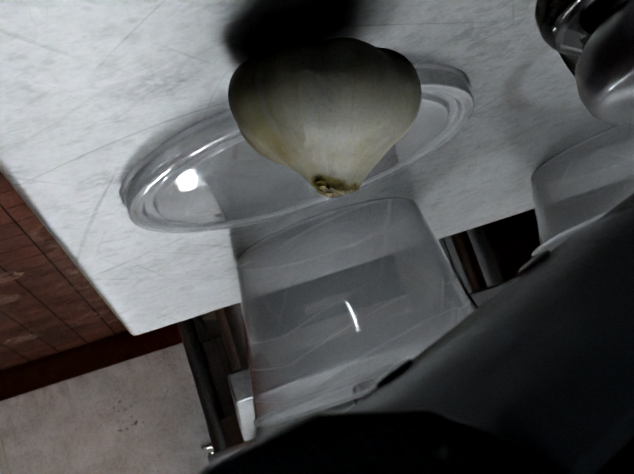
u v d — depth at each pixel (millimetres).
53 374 5497
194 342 3317
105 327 5311
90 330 5255
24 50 223
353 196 451
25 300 4223
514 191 565
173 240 419
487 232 2344
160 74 259
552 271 52
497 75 355
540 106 413
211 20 240
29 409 5435
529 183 557
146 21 230
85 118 270
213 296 561
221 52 259
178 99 279
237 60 267
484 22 302
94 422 5447
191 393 5538
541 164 520
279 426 1921
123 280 455
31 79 238
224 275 518
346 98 248
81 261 402
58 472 5356
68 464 5373
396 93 258
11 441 5380
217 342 5628
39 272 3891
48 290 4194
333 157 257
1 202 3028
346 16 264
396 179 448
